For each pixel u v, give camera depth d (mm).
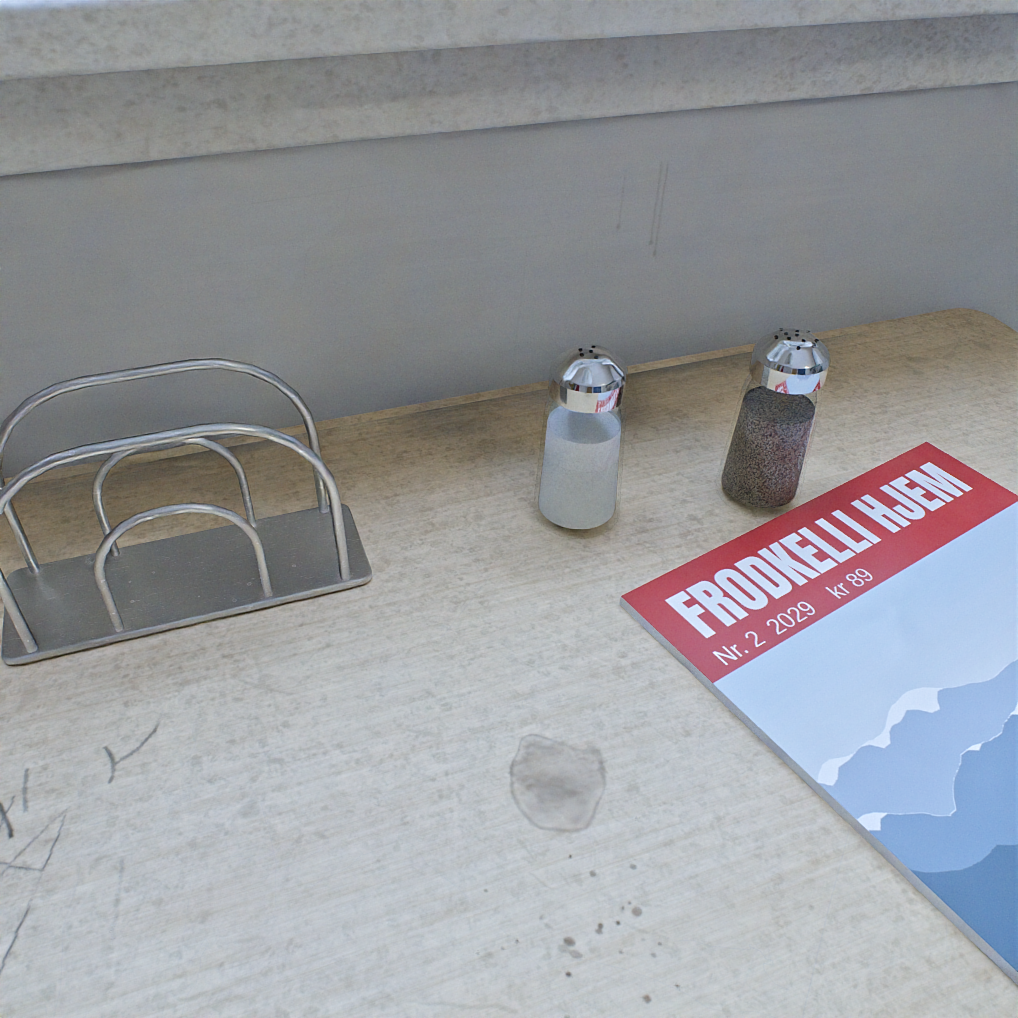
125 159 383
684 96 453
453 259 478
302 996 264
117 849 297
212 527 419
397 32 343
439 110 416
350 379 501
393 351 500
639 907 286
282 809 310
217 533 410
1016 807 311
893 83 490
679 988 268
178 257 427
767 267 554
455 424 487
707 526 428
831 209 543
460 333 508
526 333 523
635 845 303
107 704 341
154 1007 260
